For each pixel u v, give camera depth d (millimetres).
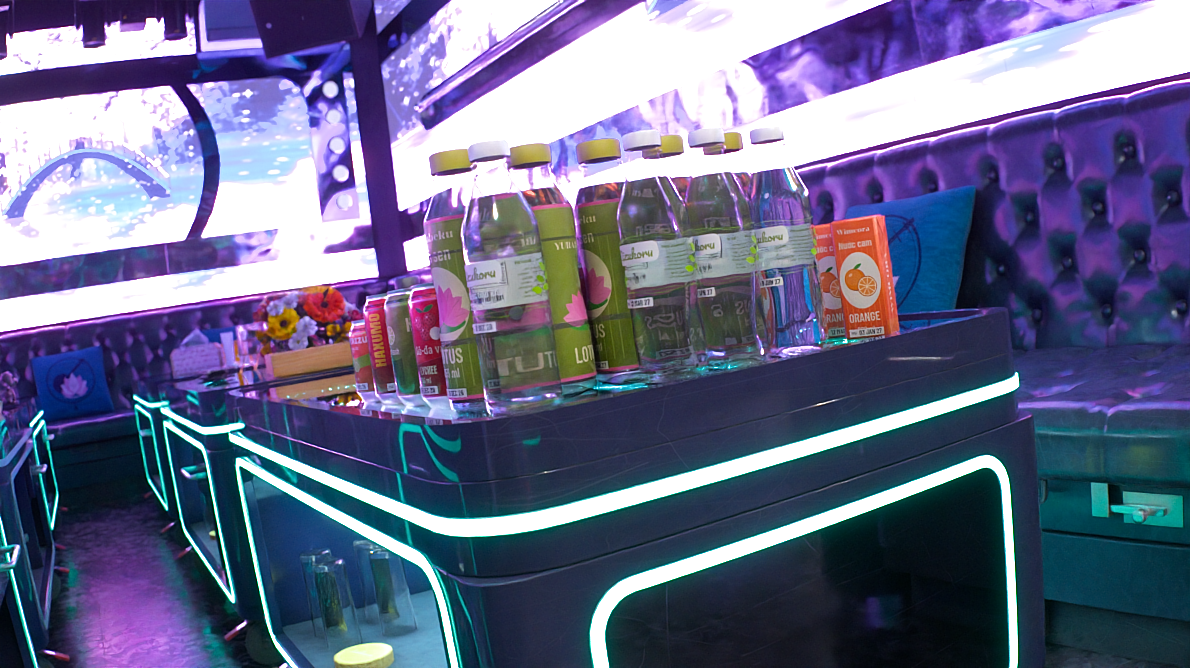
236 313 5646
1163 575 1256
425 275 5484
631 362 905
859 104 2737
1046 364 1790
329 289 2490
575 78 4078
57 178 5258
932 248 2196
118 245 5442
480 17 4781
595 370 895
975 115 2387
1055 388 1553
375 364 1033
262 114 5894
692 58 3375
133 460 4722
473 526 736
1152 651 1327
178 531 3282
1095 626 1425
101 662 2077
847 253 970
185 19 5349
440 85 5280
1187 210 1749
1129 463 1246
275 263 5919
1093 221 1965
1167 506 1242
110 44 5415
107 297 5402
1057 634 1496
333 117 6063
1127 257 1894
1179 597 1232
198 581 2814
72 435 4525
